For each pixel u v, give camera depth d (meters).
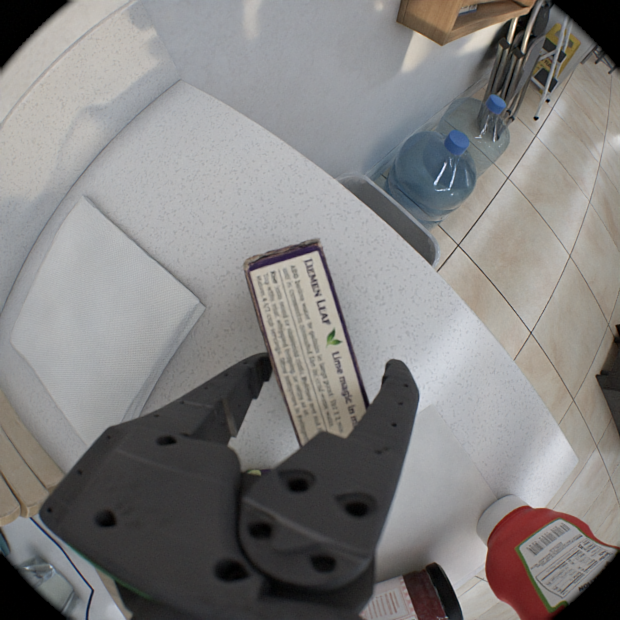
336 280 0.167
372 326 0.165
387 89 0.519
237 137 0.175
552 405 1.018
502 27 0.535
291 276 0.095
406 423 0.069
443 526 0.153
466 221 1.083
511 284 1.062
